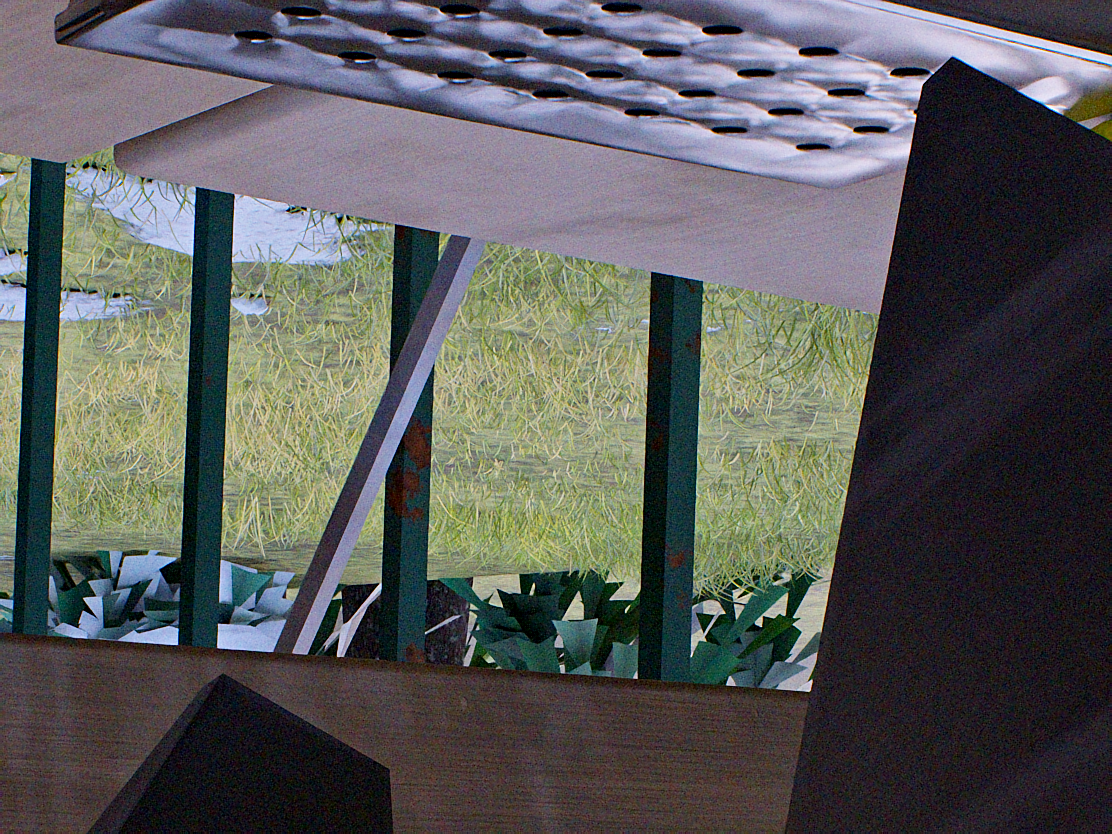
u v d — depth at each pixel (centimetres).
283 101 19.8
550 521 863.0
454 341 524.7
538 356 541.3
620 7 13.0
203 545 130.0
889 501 6.8
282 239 437.2
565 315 504.3
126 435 679.2
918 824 5.2
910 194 8.9
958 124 9.0
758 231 23.2
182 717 12.3
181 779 11.9
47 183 145.2
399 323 116.3
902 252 8.4
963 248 7.9
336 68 14.1
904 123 14.8
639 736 43.6
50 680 37.5
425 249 116.2
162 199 412.1
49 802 37.5
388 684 40.8
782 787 45.4
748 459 691.2
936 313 7.6
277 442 682.9
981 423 6.6
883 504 6.8
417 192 22.2
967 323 7.3
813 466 694.6
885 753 5.6
